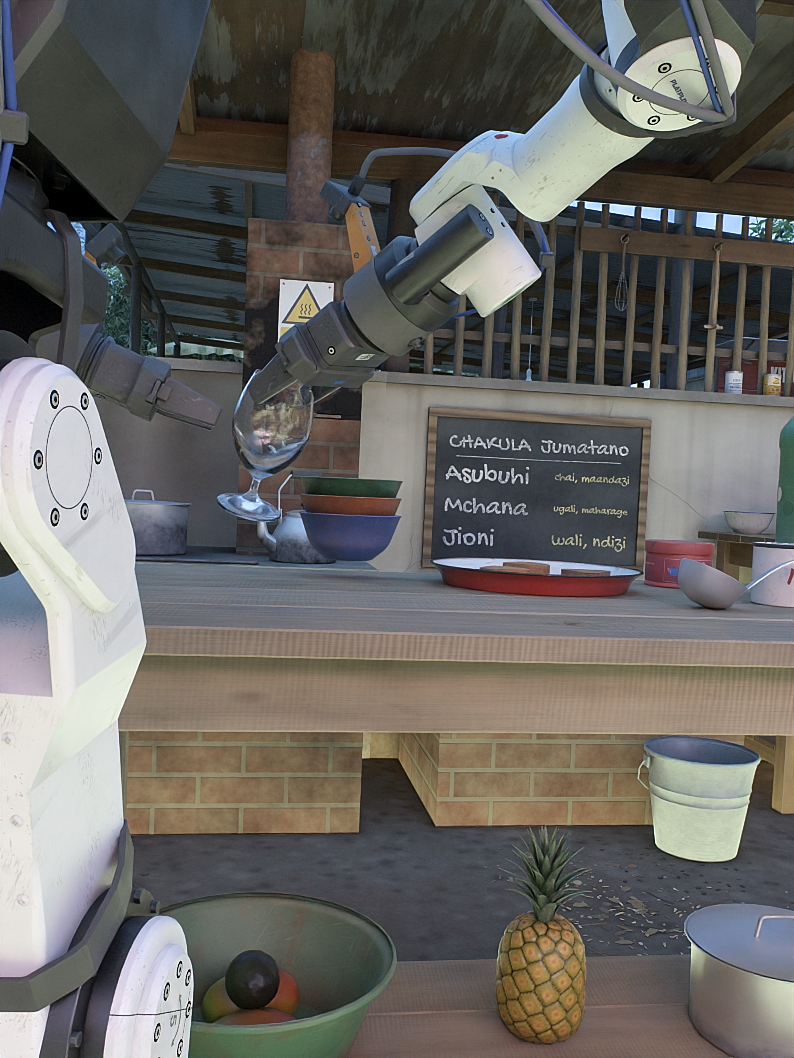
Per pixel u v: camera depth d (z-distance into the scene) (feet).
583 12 9.229
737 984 4.132
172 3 1.532
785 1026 4.042
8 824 1.627
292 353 3.029
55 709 1.562
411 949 6.566
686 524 11.648
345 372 3.151
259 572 4.773
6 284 1.686
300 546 8.861
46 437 1.365
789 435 4.970
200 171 18.851
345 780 8.695
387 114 11.251
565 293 27.377
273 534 9.059
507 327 33.067
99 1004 1.764
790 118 10.063
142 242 27.323
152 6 1.475
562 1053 4.135
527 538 11.342
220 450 10.817
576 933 4.243
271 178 19.051
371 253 3.041
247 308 9.630
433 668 3.174
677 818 8.438
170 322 36.575
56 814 1.708
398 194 11.108
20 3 1.242
